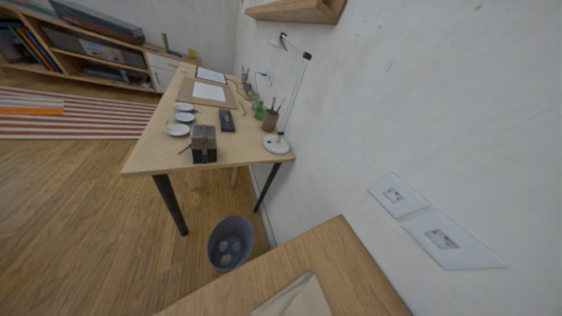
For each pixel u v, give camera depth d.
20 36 1.150
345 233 0.364
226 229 0.807
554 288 0.177
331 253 0.310
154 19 1.529
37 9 1.155
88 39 1.266
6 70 1.325
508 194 0.192
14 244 0.625
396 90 0.291
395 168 0.296
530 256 0.185
